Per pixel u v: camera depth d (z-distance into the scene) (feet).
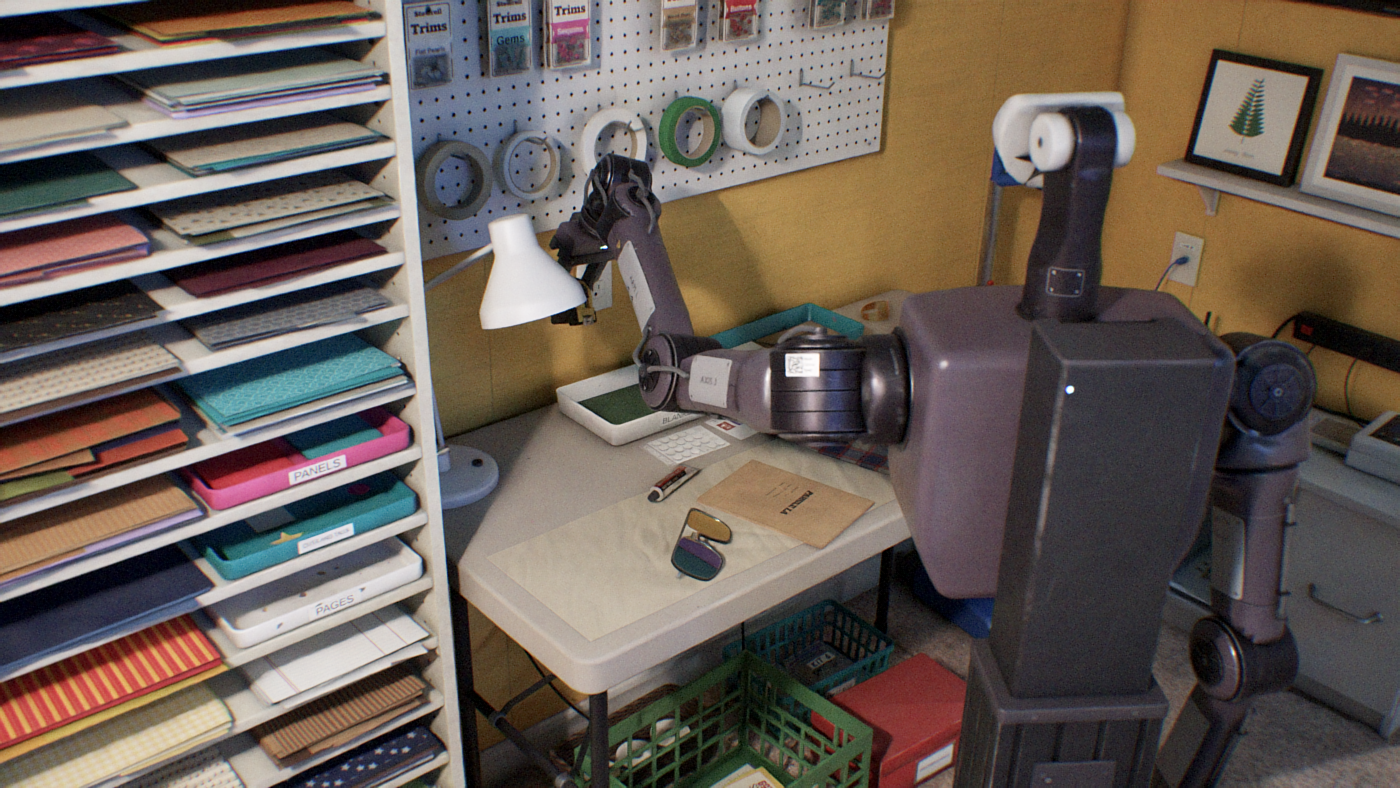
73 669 4.837
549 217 6.625
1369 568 8.048
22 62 3.821
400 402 5.276
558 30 6.126
